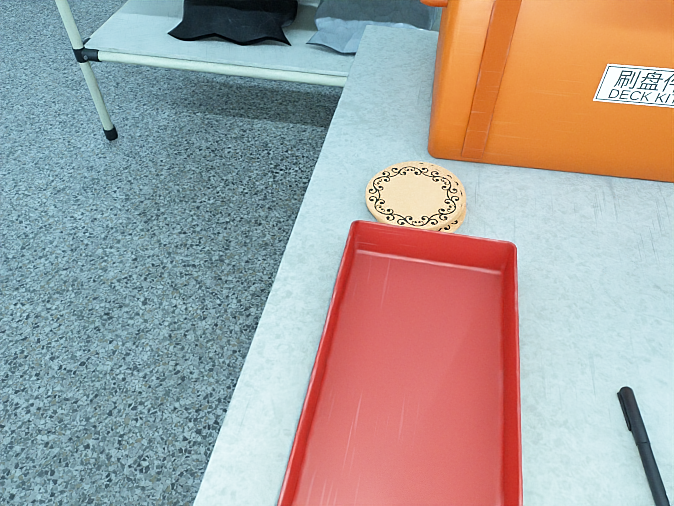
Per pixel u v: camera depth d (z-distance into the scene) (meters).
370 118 0.689
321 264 0.526
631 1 0.471
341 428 0.411
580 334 0.471
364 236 0.515
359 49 0.807
